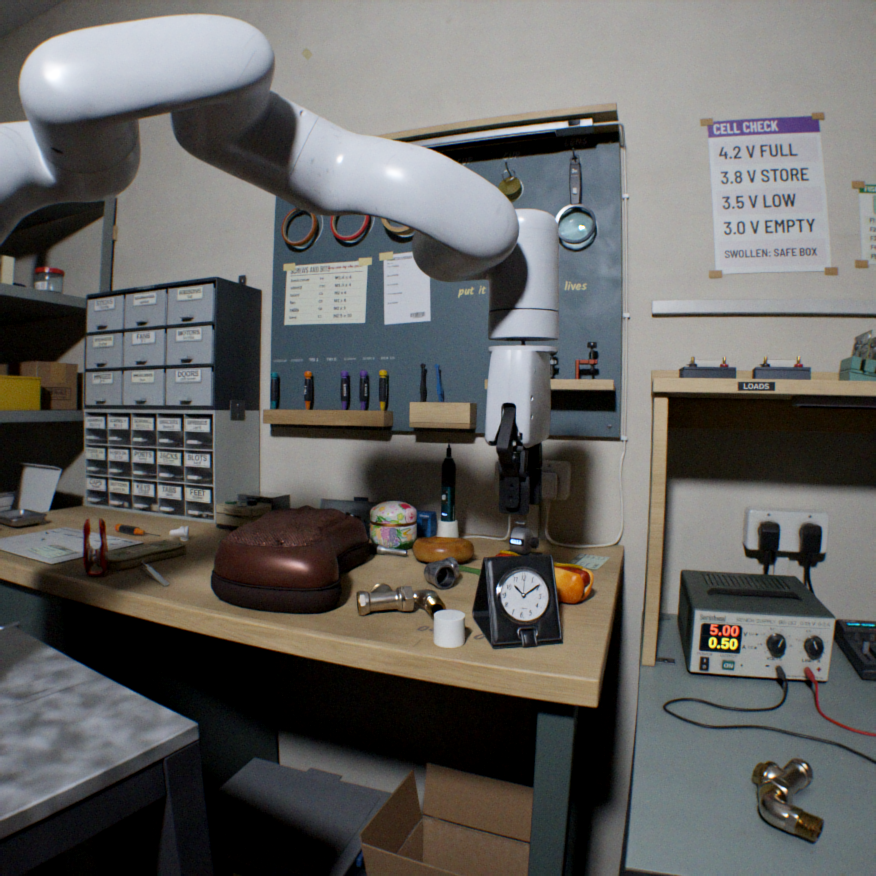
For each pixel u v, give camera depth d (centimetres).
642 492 107.6
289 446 133.6
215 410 121.2
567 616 70.0
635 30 104.1
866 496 93.9
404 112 121.3
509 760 118.0
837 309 93.3
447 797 105.9
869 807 45.9
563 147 108.4
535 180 110.5
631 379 107.6
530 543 97.2
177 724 45.5
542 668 55.2
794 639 72.8
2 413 122.5
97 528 112.1
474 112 116.0
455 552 91.3
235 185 137.1
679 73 101.8
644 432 107.1
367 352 124.0
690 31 100.5
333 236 126.0
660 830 46.6
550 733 58.2
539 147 110.0
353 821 101.1
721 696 71.4
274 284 131.6
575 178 105.2
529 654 58.6
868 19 88.7
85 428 135.7
